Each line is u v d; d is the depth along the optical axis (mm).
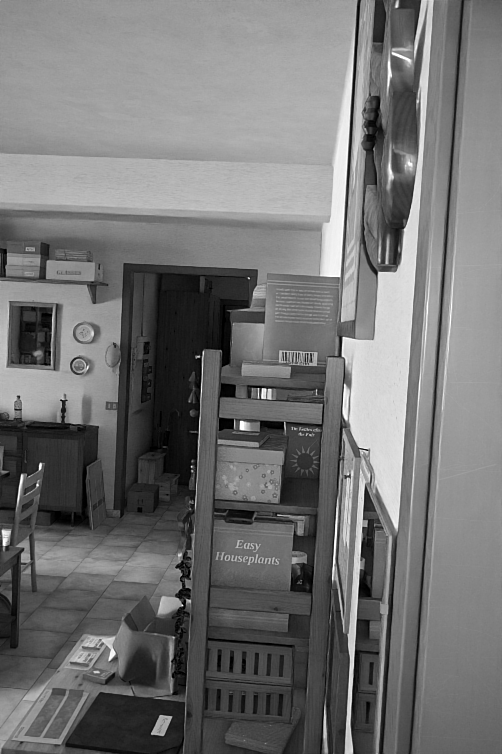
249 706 1726
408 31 771
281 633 1689
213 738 1819
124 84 2729
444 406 559
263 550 1691
